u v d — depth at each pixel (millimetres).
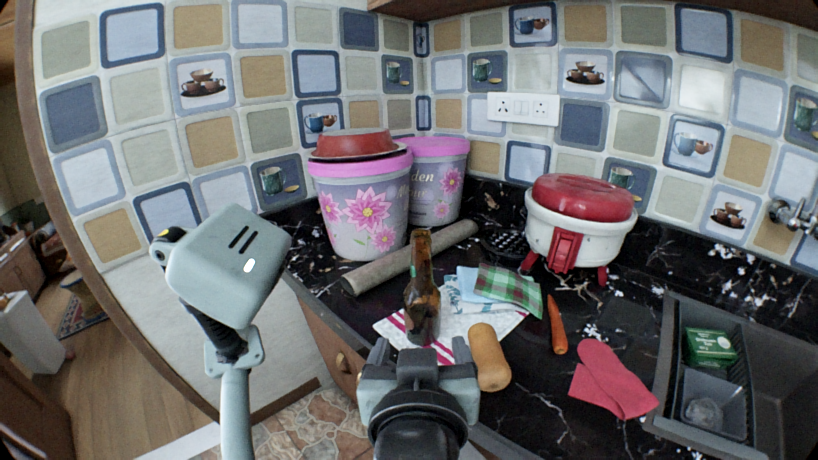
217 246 148
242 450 132
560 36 554
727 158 377
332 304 552
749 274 377
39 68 169
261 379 820
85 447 426
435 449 93
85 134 303
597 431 256
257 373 802
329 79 683
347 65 703
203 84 461
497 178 886
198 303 138
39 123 211
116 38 274
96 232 371
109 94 314
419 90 934
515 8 591
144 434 636
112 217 396
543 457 241
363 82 763
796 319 260
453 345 231
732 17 226
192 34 391
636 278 562
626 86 501
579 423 276
